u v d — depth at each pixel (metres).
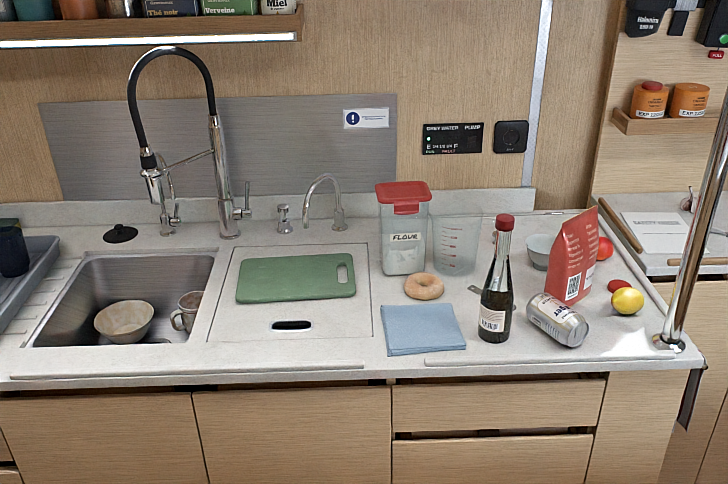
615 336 1.248
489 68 1.522
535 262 1.439
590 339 1.242
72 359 1.224
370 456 1.310
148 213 1.676
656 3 1.519
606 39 1.675
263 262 1.491
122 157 1.607
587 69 1.713
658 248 1.560
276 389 1.223
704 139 1.758
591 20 1.650
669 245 1.571
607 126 1.733
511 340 1.245
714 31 1.554
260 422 1.255
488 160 1.639
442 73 1.525
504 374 1.193
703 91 1.603
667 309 1.300
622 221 1.689
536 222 1.654
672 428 1.290
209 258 1.583
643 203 1.776
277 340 1.261
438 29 1.474
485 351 1.218
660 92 1.604
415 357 1.208
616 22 1.654
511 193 1.671
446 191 1.665
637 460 1.334
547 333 1.244
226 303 1.375
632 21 1.556
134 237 1.630
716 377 1.683
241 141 1.593
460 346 1.222
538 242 1.479
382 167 1.637
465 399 1.237
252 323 1.312
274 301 1.378
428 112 1.572
